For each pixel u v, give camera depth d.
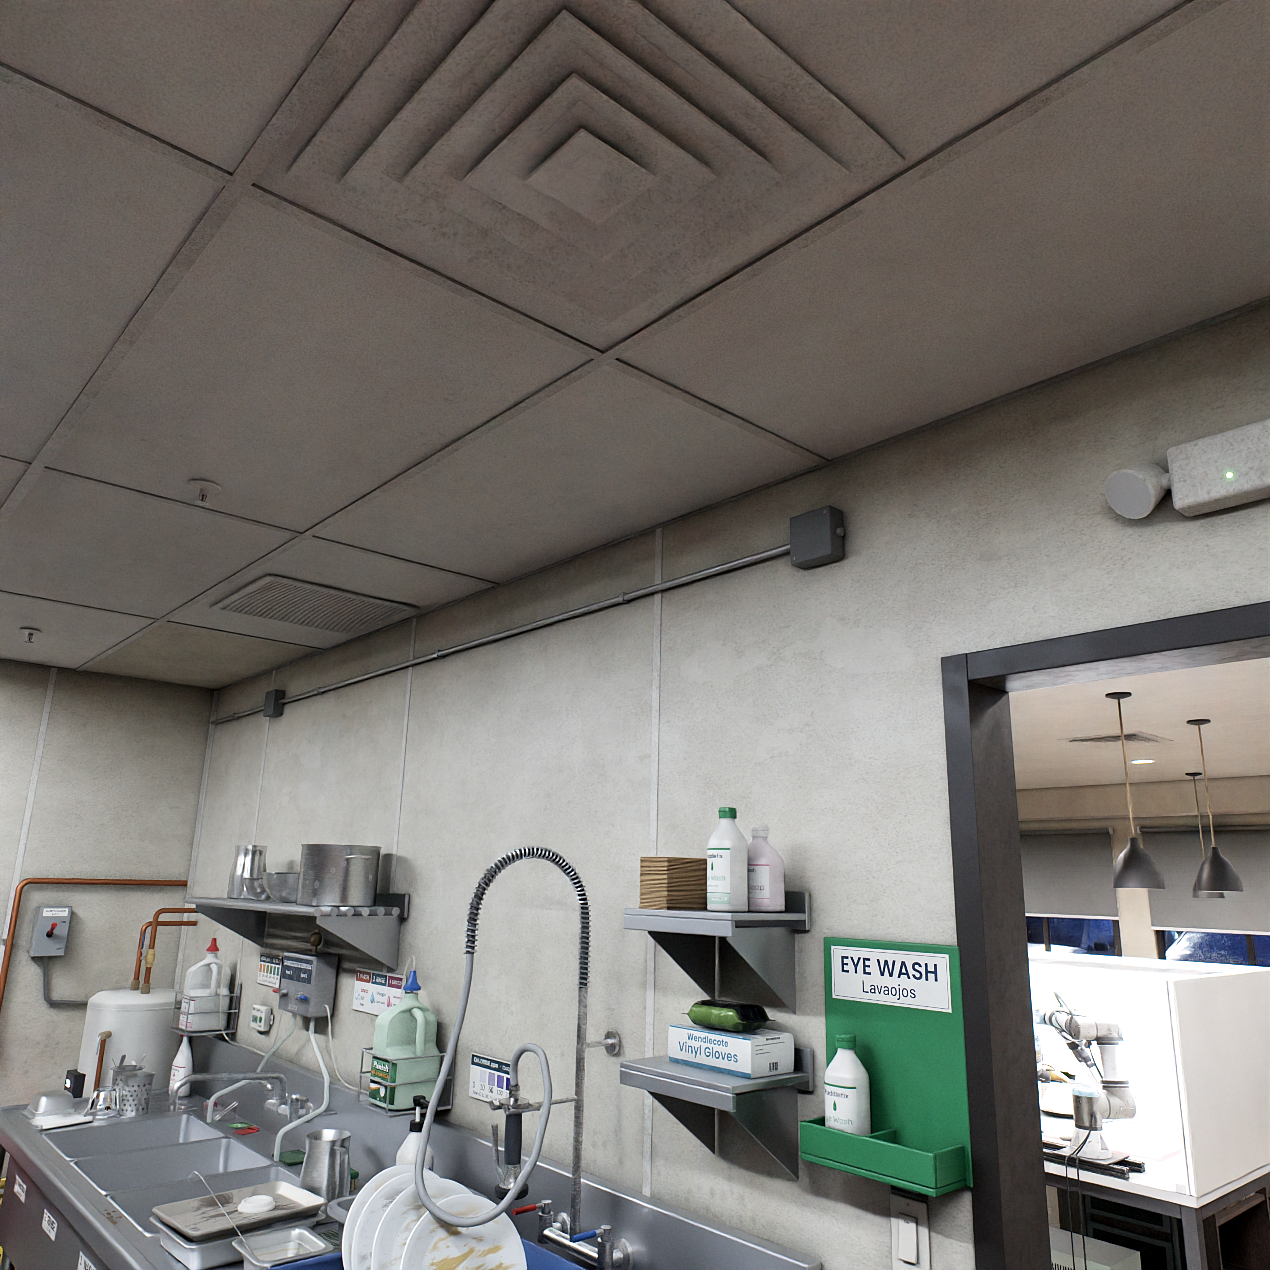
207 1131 3.341
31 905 4.022
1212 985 3.308
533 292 1.437
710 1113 1.911
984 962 1.557
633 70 1.025
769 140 1.133
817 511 1.958
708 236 1.297
